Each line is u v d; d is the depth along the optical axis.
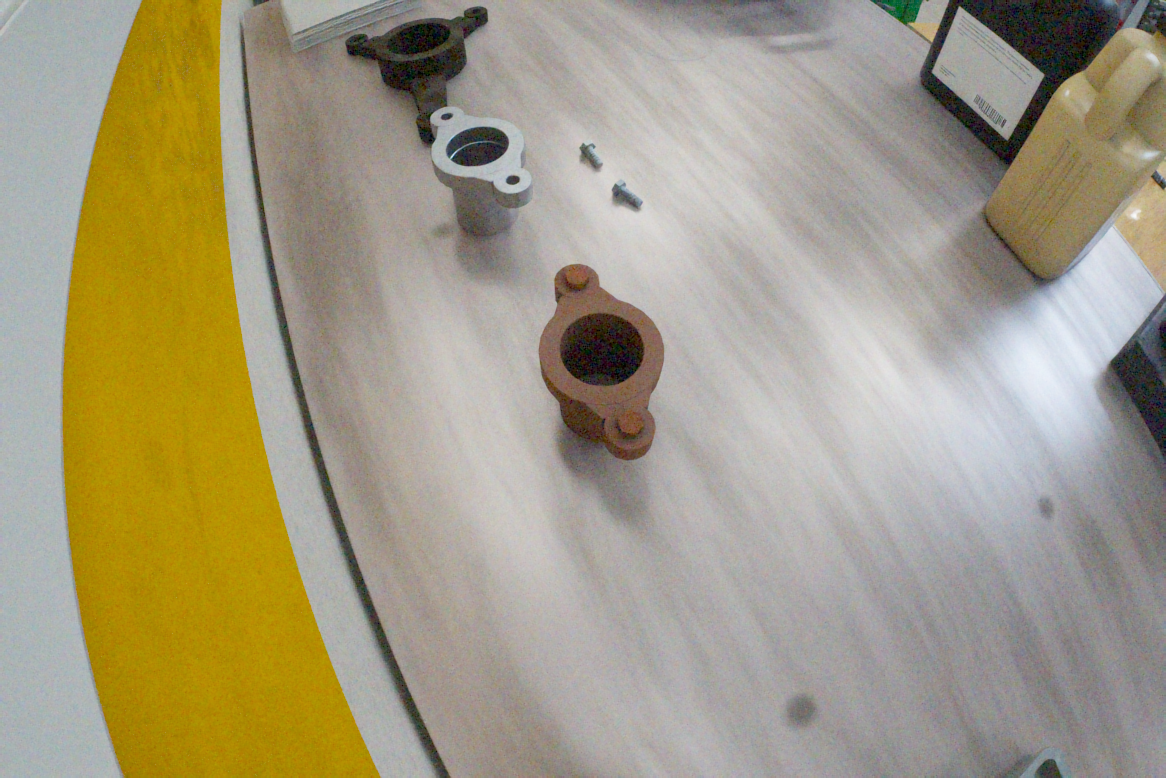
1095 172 0.348
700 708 0.315
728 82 0.584
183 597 0.155
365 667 0.297
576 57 0.603
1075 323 0.446
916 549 0.356
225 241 0.368
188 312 0.257
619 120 0.547
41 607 0.055
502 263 0.463
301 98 0.583
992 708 0.299
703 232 0.479
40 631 0.053
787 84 0.589
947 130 0.570
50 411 0.076
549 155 0.522
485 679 0.323
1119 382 0.416
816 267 0.464
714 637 0.335
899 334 0.435
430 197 0.498
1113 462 0.379
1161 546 0.338
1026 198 0.434
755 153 0.528
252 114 0.576
